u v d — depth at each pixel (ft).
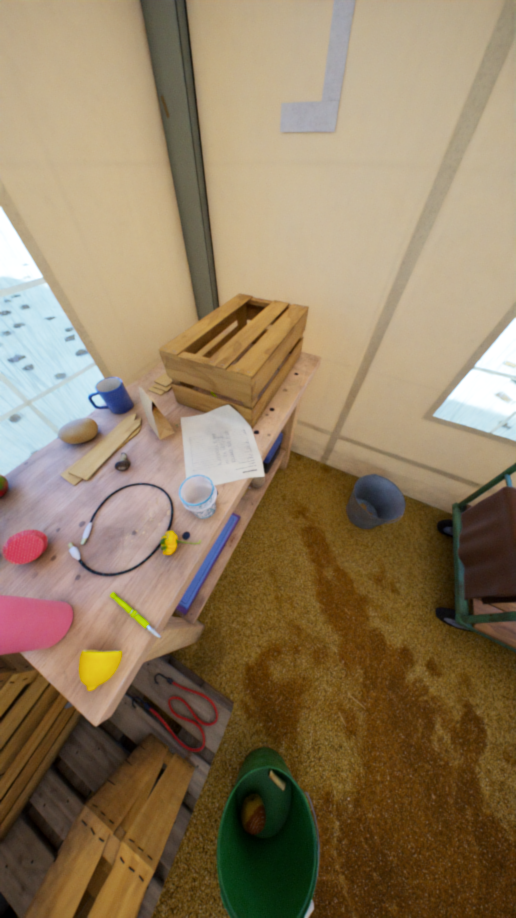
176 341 2.200
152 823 1.652
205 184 2.707
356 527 4.581
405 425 3.837
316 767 2.717
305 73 1.882
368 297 2.816
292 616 3.659
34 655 1.268
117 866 1.389
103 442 2.201
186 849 2.348
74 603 1.426
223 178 2.612
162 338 3.505
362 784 2.641
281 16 1.742
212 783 2.628
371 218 2.323
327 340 3.420
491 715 2.999
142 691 2.775
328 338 3.393
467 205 2.001
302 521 4.637
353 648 3.424
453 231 2.144
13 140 1.604
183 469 2.064
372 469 4.944
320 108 1.969
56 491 1.901
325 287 2.946
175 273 3.257
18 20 1.427
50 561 1.571
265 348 2.151
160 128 2.394
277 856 2.205
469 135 1.750
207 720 2.640
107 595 1.457
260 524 4.582
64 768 2.429
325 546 4.343
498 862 2.311
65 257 2.120
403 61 1.653
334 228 2.505
